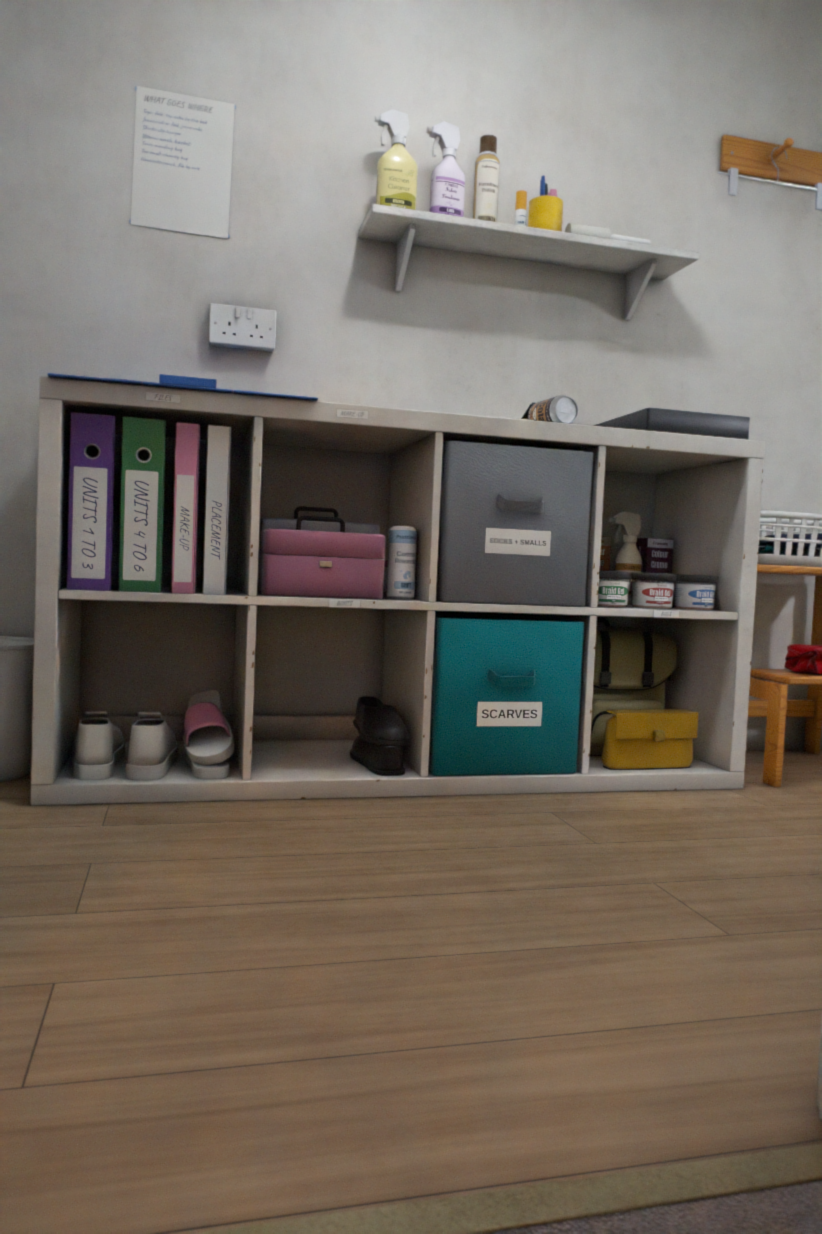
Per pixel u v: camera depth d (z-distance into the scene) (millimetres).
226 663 2046
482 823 1589
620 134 2209
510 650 1792
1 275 1880
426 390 2125
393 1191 640
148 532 1623
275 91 1996
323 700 2108
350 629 2114
